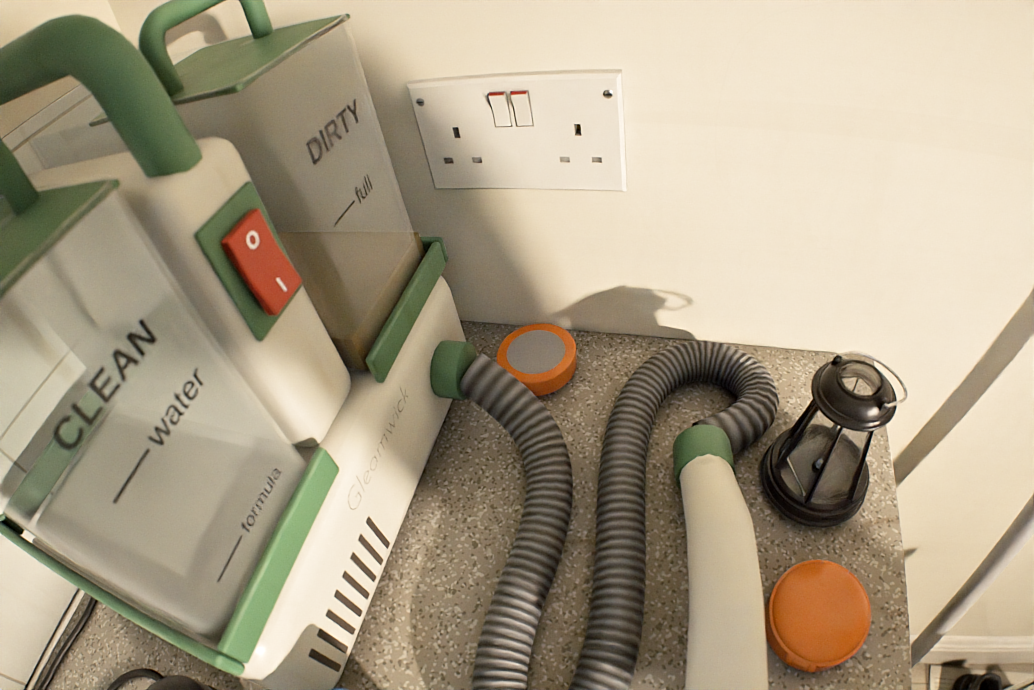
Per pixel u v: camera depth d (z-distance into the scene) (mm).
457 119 366
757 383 387
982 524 556
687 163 356
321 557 275
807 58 282
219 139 211
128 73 166
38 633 331
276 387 260
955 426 455
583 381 457
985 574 422
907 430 478
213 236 205
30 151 316
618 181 370
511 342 467
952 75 256
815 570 297
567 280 462
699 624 242
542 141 363
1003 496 508
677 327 467
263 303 232
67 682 315
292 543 253
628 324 480
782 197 352
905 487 542
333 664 285
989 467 481
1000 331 366
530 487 362
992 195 296
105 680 317
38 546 280
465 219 442
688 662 241
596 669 275
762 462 366
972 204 306
